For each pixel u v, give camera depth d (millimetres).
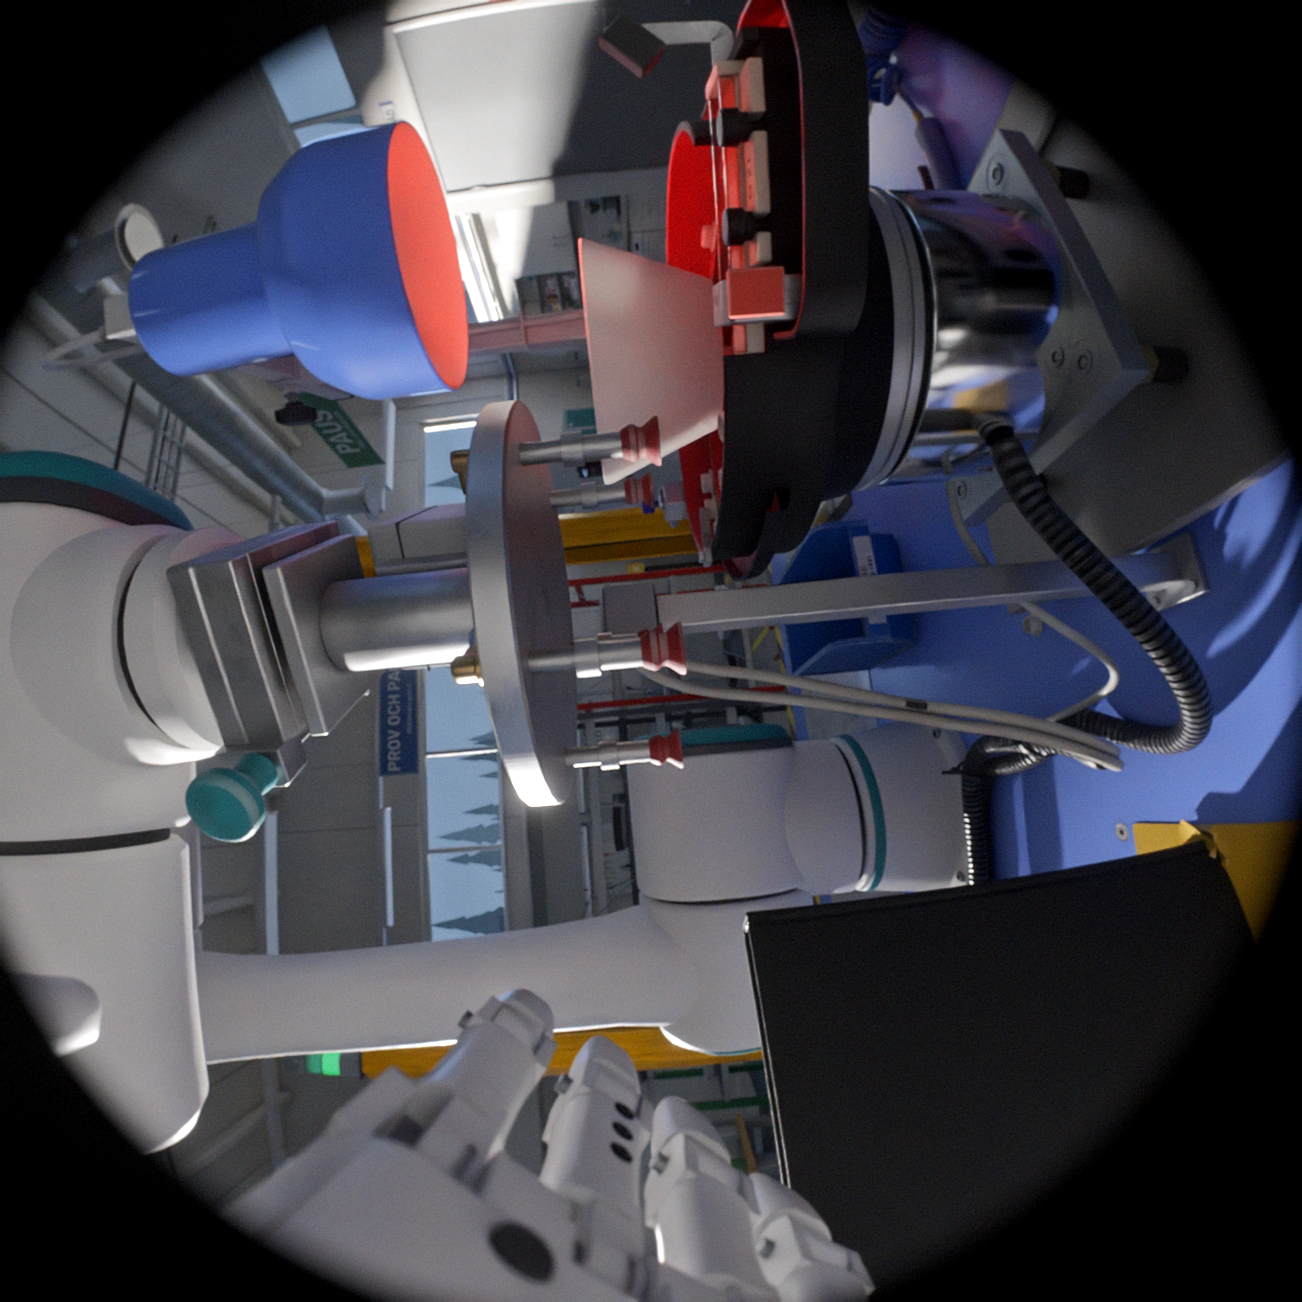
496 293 6887
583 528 1413
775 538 321
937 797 637
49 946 189
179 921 245
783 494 312
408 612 230
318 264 274
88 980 196
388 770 4916
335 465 8117
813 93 177
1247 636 295
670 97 2993
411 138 317
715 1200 77
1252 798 293
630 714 3339
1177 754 356
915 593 341
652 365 327
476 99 2902
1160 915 301
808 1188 242
